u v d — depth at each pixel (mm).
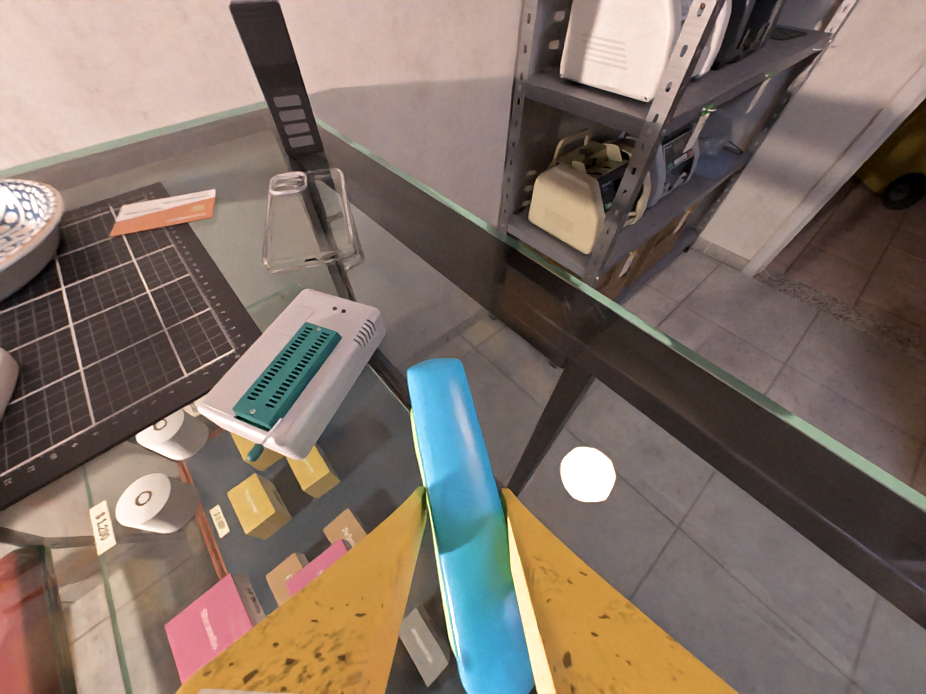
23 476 170
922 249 1774
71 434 183
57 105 391
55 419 189
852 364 1337
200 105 474
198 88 462
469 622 101
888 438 1152
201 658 325
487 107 809
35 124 389
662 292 1587
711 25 527
